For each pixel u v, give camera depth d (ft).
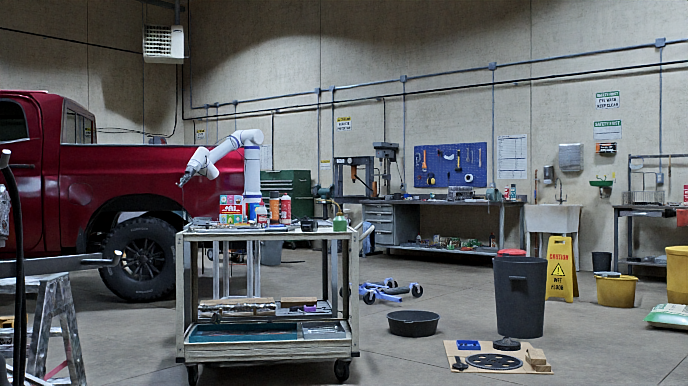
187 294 12.997
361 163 32.519
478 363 12.456
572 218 25.356
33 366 7.173
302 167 37.136
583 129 26.323
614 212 23.512
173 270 19.482
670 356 13.095
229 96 41.465
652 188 24.599
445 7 30.613
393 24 32.668
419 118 31.687
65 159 18.829
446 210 30.724
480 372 11.988
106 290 21.767
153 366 12.525
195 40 43.811
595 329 15.573
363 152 34.090
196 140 43.884
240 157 19.956
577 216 25.791
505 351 13.445
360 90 34.171
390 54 32.819
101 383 11.455
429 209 31.366
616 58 25.420
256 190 16.865
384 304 18.978
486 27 29.189
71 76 38.486
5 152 2.521
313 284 22.903
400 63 32.409
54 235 18.795
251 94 40.029
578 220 25.913
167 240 19.436
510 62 28.429
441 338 14.722
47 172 18.645
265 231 11.237
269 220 13.783
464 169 29.954
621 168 25.348
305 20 36.820
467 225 29.975
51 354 13.458
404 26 32.215
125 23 41.285
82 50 39.020
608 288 18.470
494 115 28.981
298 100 37.282
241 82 40.653
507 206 26.611
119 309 18.376
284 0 37.951
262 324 12.173
